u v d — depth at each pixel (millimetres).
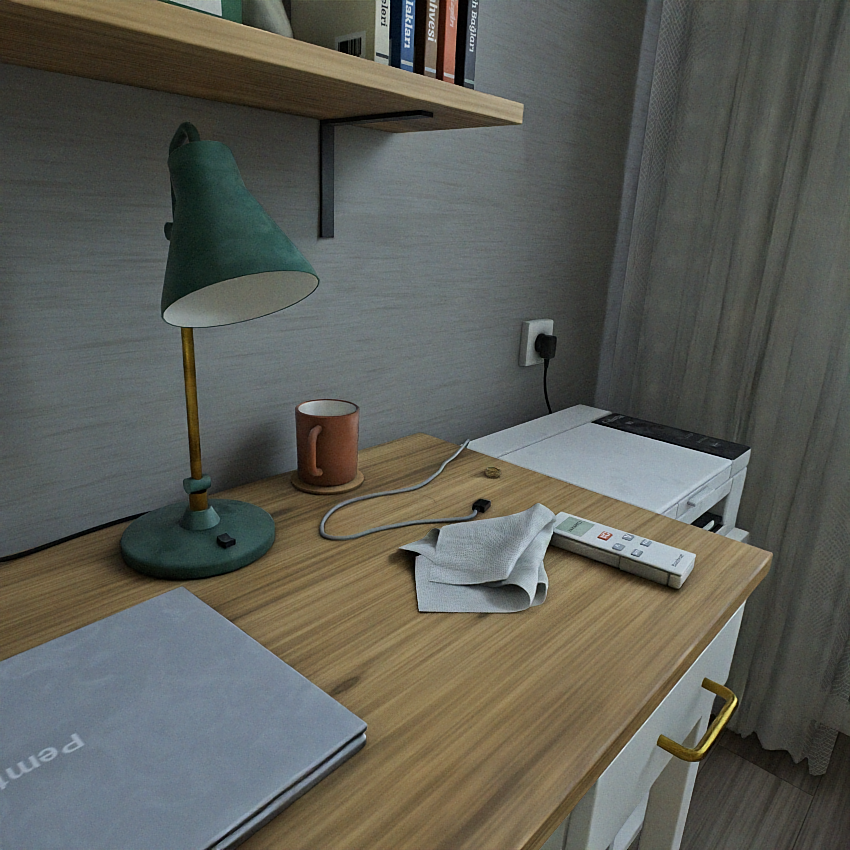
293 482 802
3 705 405
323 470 781
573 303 1328
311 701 422
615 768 457
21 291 589
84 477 673
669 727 546
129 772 362
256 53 483
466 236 1029
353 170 833
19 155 563
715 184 1233
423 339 1013
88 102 592
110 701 413
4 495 621
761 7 1117
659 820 788
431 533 690
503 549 622
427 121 748
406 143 889
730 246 1253
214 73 539
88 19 398
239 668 449
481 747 418
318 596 575
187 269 462
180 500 764
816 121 1121
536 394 1307
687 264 1309
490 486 833
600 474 960
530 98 1063
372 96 609
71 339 631
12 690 418
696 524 1064
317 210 807
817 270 1140
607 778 449
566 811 395
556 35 1074
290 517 721
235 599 565
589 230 1304
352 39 628
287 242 497
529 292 1199
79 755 372
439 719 440
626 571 640
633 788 508
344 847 347
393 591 589
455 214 997
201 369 743
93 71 554
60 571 594
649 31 1289
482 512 756
